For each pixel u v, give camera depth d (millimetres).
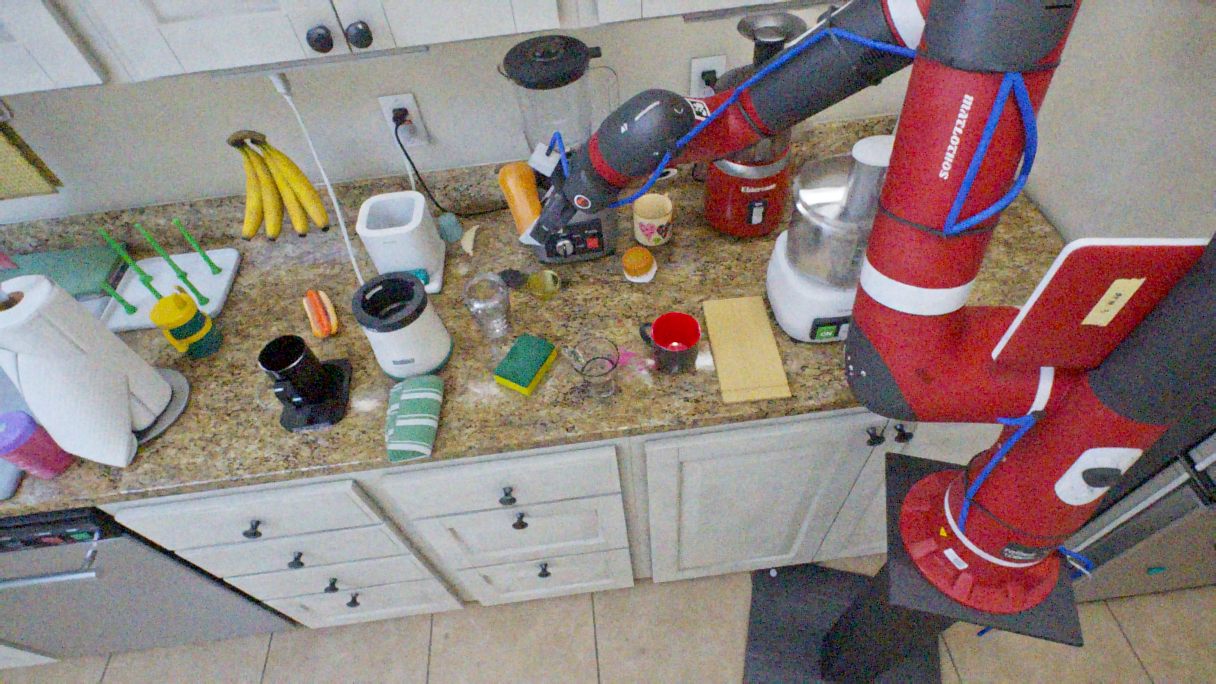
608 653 1649
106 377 984
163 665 1708
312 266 1328
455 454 1033
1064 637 810
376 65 1154
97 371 970
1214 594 1637
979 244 563
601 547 1399
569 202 885
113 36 766
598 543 1378
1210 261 463
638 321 1169
